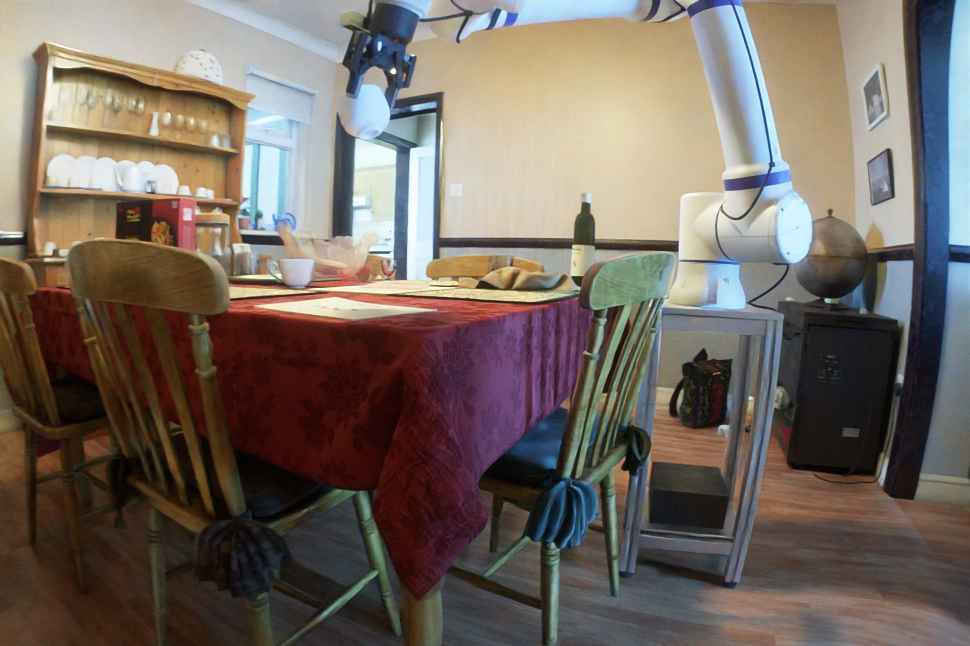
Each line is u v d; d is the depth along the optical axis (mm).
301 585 1103
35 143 1713
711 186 2585
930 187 1293
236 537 577
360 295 949
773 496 1583
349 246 4100
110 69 1914
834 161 2246
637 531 1156
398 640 940
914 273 1407
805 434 1756
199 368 525
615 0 922
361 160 7347
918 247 1374
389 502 471
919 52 1251
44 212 1856
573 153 2930
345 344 533
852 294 2275
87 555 1036
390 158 7099
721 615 985
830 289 1946
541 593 811
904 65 1376
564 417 1066
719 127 978
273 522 645
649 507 1254
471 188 3264
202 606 956
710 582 1124
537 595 1117
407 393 473
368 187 6925
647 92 2686
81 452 1266
